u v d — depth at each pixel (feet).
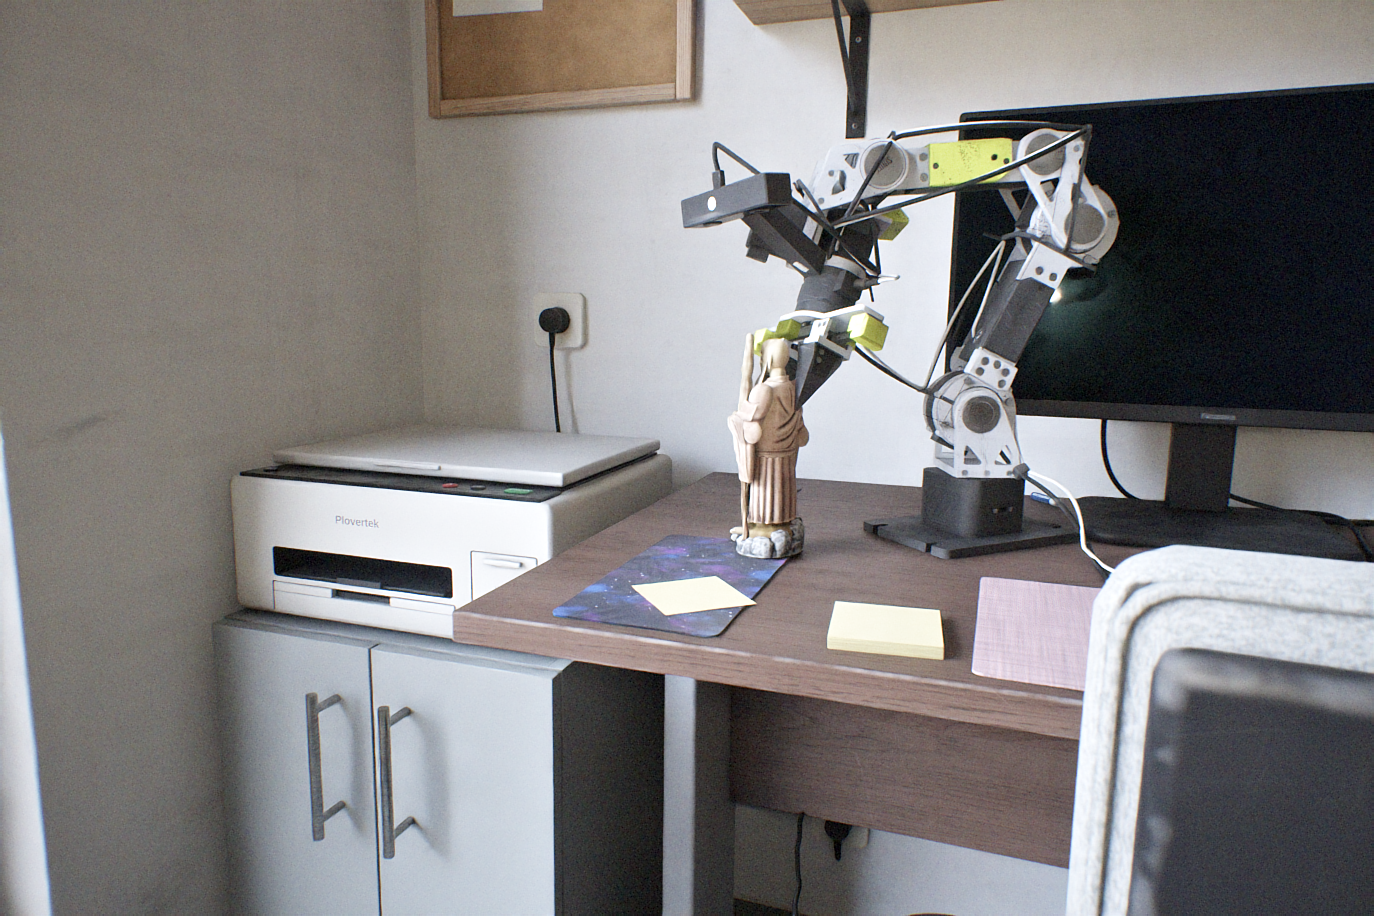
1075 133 2.666
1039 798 3.388
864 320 2.587
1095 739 0.924
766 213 2.642
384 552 3.273
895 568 2.629
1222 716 0.776
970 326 3.238
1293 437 3.449
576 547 2.819
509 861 3.128
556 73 4.196
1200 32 3.362
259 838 3.524
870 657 1.947
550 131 4.297
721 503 3.490
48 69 2.836
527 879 3.113
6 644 2.899
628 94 4.066
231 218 3.521
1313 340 2.864
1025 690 1.788
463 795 3.154
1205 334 2.971
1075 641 2.040
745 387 2.702
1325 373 2.866
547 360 4.482
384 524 3.254
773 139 3.947
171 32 3.229
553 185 4.333
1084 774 0.945
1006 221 3.142
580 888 3.275
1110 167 3.001
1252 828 0.787
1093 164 3.018
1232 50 3.337
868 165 2.711
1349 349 2.834
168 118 3.238
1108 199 2.780
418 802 3.228
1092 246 2.767
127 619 3.210
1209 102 2.873
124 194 3.097
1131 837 0.924
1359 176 2.760
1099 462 3.691
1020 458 2.880
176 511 3.370
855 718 3.588
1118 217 3.014
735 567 2.598
